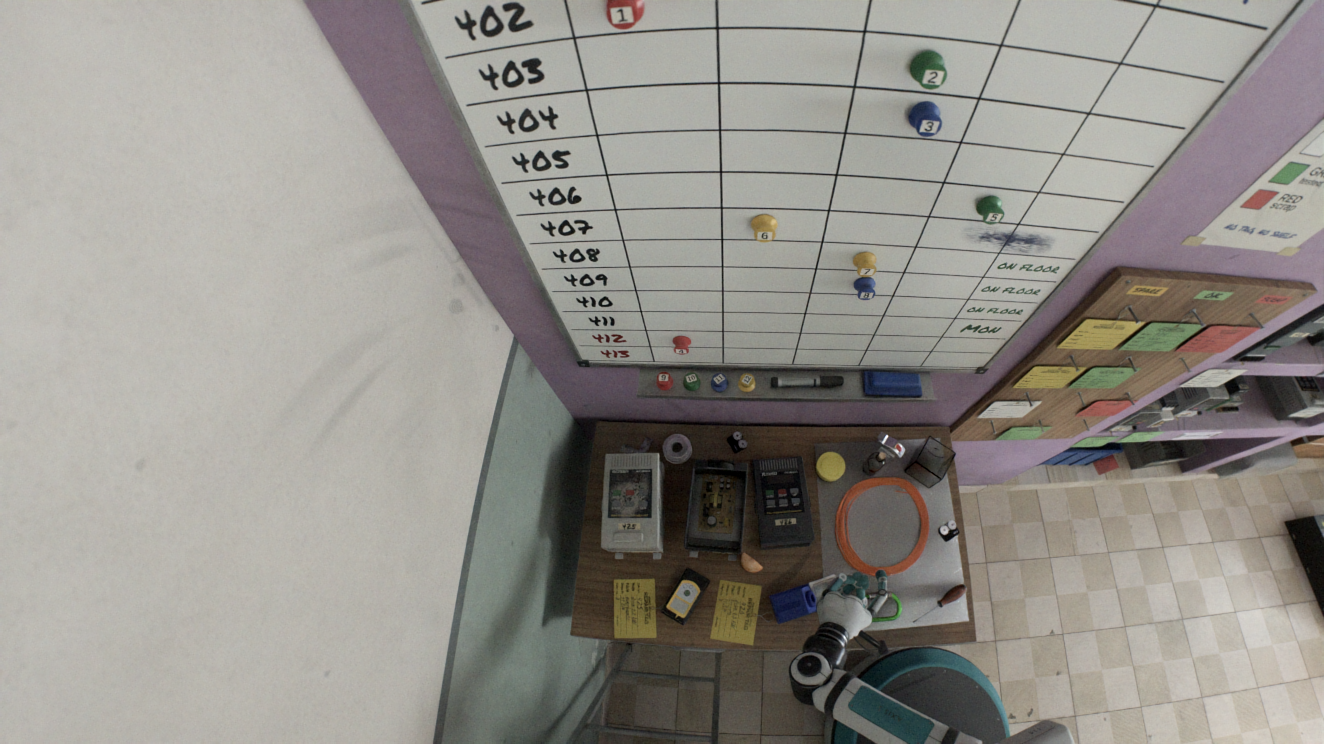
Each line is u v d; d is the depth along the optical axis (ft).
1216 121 1.131
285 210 1.104
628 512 3.055
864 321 2.336
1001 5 0.964
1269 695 3.838
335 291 1.330
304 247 1.187
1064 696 4.296
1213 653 4.211
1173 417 3.429
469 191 1.754
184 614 0.790
